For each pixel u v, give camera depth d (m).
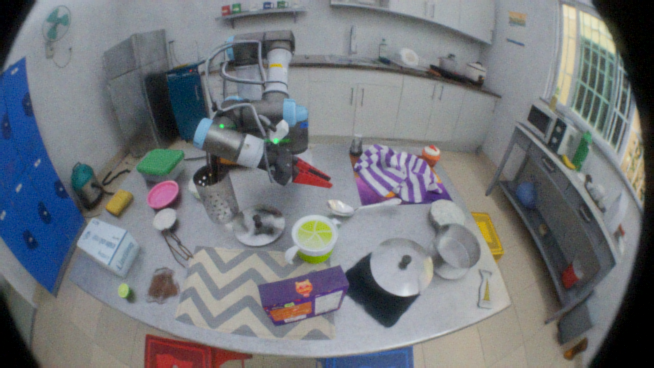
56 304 0.523
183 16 1.617
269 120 0.416
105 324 0.669
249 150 0.404
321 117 1.973
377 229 0.537
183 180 0.676
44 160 0.668
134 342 0.670
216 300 0.379
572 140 0.714
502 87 1.614
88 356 0.406
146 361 0.370
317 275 0.308
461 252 0.454
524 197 1.236
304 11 1.752
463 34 1.699
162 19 1.572
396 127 2.031
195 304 0.363
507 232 1.309
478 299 0.353
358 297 0.384
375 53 2.046
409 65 1.724
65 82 0.912
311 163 0.691
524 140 1.118
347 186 0.663
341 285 0.295
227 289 0.402
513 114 1.528
